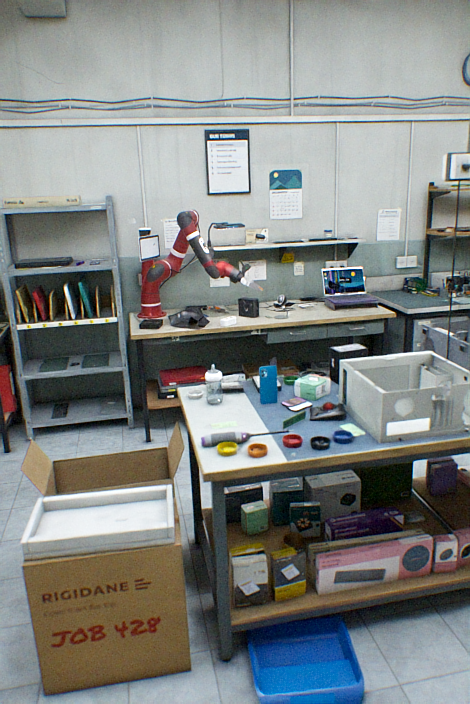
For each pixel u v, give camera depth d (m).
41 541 1.725
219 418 2.118
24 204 3.437
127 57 3.660
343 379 2.133
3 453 3.639
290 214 4.168
